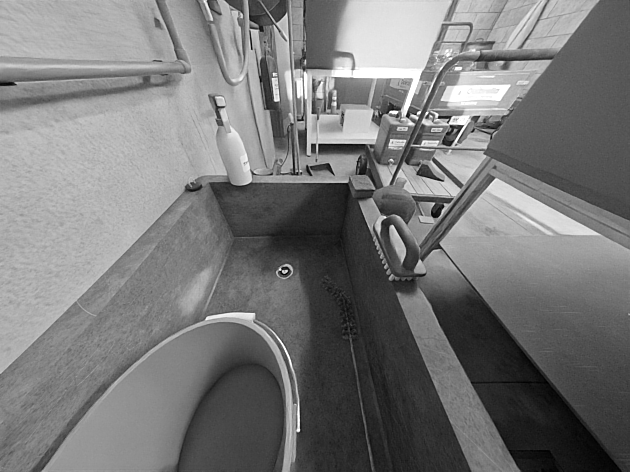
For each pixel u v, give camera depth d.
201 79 0.651
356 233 0.549
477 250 0.891
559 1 2.765
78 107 0.307
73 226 0.295
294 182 0.598
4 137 0.238
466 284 1.006
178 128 0.526
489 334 0.828
